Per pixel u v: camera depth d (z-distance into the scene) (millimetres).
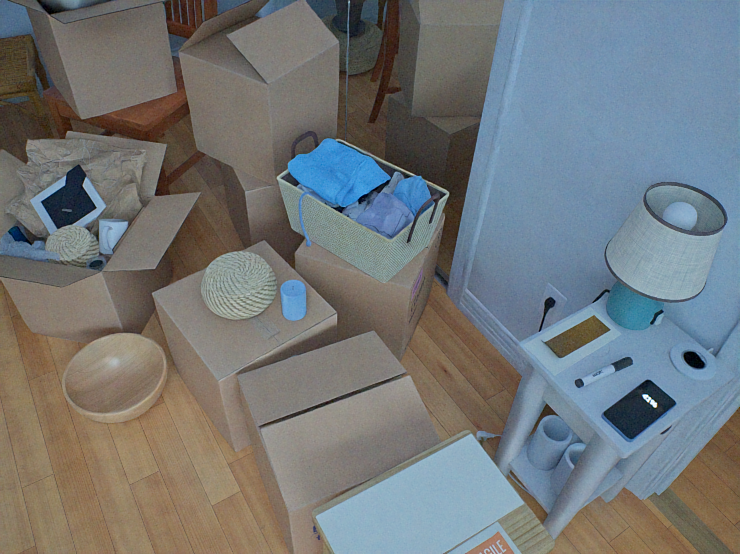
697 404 1129
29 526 1465
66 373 1638
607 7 1175
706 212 1126
